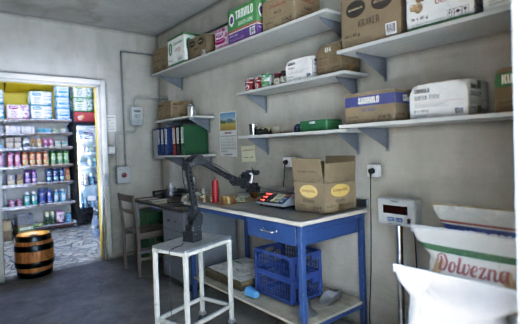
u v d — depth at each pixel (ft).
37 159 21.321
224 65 12.910
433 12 6.387
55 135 22.830
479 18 5.824
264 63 11.354
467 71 7.057
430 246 5.930
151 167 16.511
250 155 12.028
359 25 7.459
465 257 5.470
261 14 9.920
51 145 21.739
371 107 7.358
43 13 13.511
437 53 7.462
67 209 23.217
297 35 9.839
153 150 16.571
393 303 8.407
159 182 16.734
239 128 12.412
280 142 10.961
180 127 13.437
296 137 10.467
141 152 16.239
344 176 8.401
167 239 12.342
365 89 8.737
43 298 11.499
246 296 9.397
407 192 8.053
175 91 15.593
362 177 8.892
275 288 9.749
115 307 10.658
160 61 14.156
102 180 15.243
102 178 15.243
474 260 5.370
